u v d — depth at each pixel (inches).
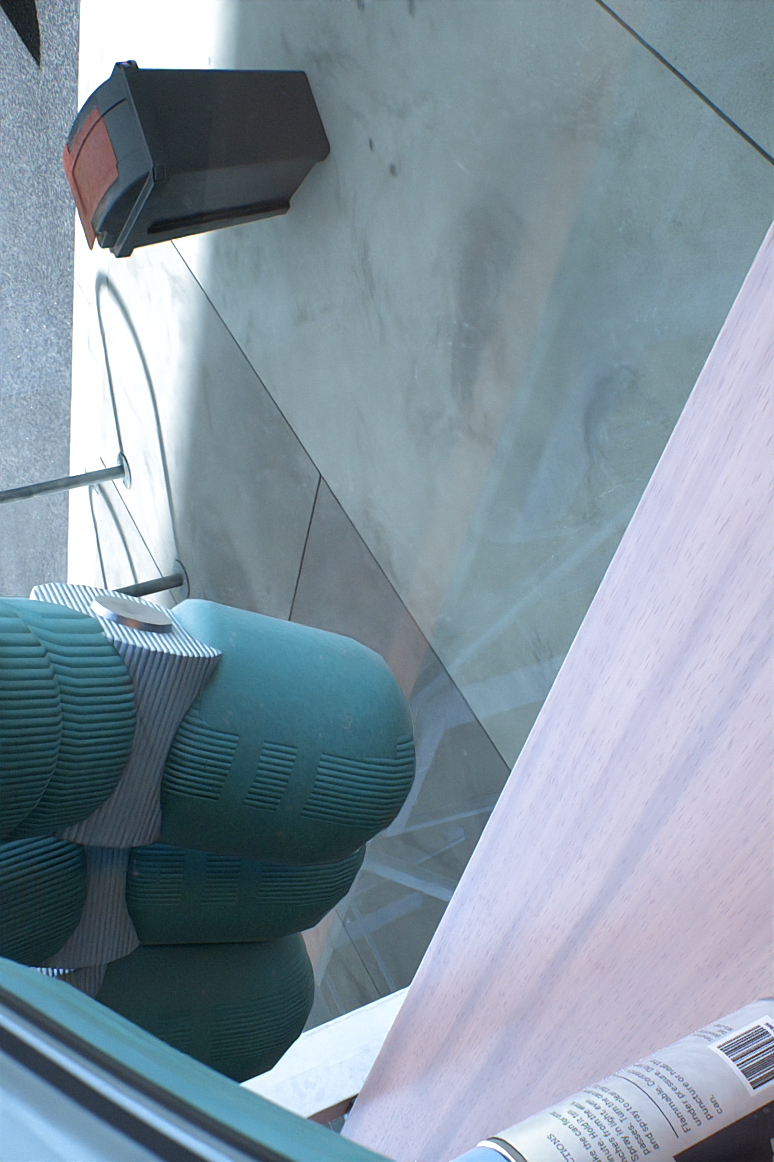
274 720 3.25
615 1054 29.55
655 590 24.23
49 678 2.79
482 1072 35.98
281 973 4.46
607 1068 30.01
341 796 3.33
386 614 132.22
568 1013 30.97
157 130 110.21
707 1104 21.83
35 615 2.92
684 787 24.92
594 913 28.86
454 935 35.41
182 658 3.10
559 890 29.95
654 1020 27.80
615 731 26.46
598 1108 21.70
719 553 22.46
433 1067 38.90
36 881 3.54
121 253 122.56
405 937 148.03
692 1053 22.71
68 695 2.84
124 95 110.79
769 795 22.85
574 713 27.61
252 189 122.37
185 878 3.90
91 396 203.97
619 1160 20.96
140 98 110.21
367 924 157.11
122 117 111.24
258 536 157.33
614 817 27.25
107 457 204.45
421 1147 41.32
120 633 3.09
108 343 189.98
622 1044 29.18
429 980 37.60
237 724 3.20
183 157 111.52
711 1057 22.56
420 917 143.08
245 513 159.20
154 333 171.88
